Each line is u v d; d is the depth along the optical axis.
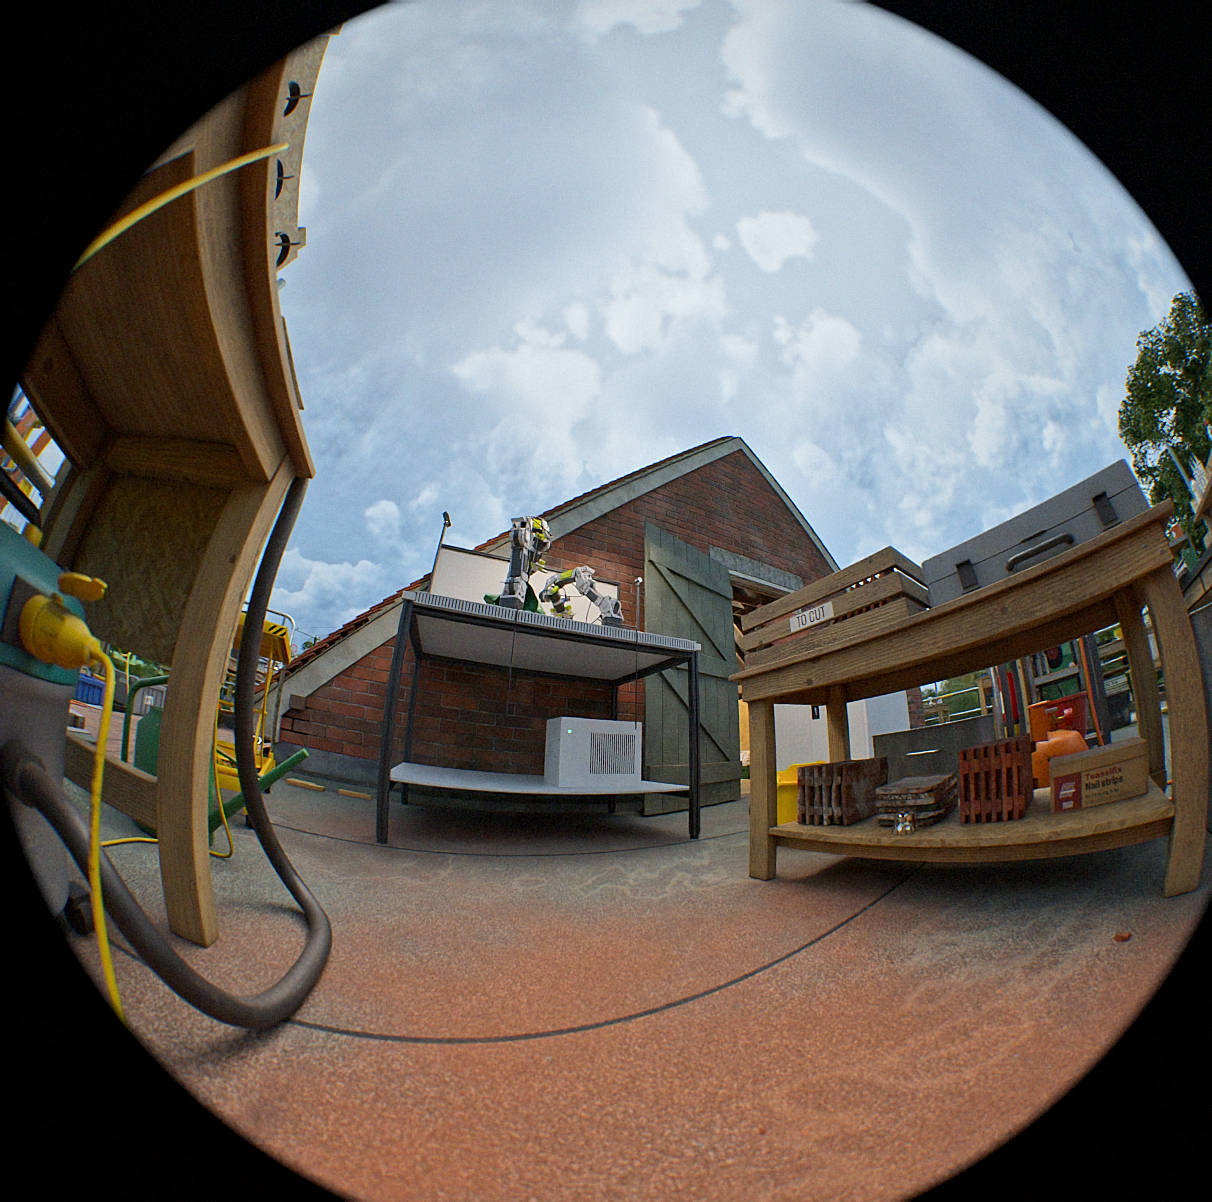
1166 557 0.172
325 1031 0.154
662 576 2.667
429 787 1.836
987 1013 0.134
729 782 2.609
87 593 0.098
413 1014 0.248
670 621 2.609
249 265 0.155
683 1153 0.090
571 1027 0.289
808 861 0.969
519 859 1.067
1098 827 0.220
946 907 0.436
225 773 0.645
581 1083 0.188
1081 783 0.324
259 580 0.449
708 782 2.415
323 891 0.496
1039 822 0.359
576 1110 0.147
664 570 2.673
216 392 0.234
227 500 0.398
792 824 0.913
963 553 0.610
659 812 2.092
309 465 0.484
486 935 0.521
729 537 3.644
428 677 2.046
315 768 1.549
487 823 1.564
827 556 4.451
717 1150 0.089
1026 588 0.434
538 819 1.815
